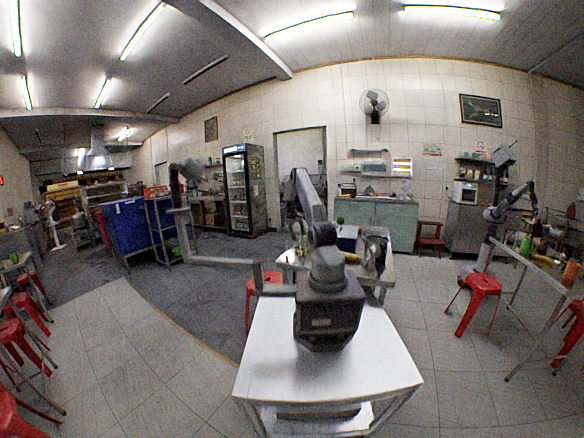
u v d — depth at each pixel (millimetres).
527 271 1285
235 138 3799
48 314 871
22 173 2206
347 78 2463
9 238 980
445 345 900
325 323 482
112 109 2738
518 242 781
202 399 732
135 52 1446
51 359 518
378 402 672
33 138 1938
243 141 3722
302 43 1966
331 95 2680
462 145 1933
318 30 1659
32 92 883
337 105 2692
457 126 1888
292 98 2995
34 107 1172
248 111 3475
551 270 381
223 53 2067
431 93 1929
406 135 2338
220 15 1185
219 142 4036
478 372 591
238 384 392
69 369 582
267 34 1742
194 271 2300
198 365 969
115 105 2632
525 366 413
